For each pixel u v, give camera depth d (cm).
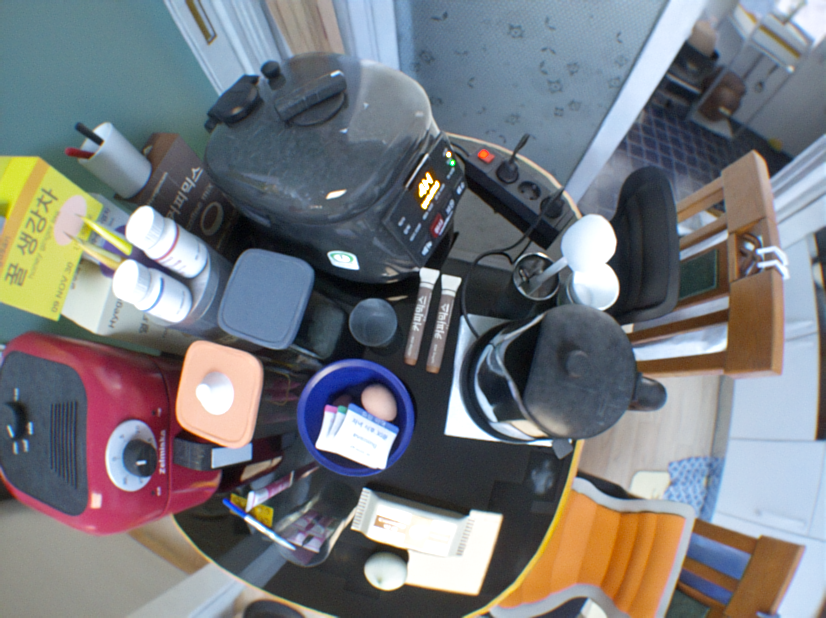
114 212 28.8
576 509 63.9
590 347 28.7
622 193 65.2
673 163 148.1
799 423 63.2
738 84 119.9
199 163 44.9
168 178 39.7
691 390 117.7
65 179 19.7
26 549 45.2
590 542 60.7
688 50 113.9
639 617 40.3
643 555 48.3
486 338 50.8
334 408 45.6
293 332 35.1
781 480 62.6
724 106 134.2
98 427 24.3
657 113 158.2
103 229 23.4
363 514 44.5
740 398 96.3
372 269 47.0
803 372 67.0
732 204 44.3
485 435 48.7
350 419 43.1
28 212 16.5
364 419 44.0
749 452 82.5
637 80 60.8
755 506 69.3
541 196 55.7
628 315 54.0
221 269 37.1
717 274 46.8
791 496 55.6
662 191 54.8
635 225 61.3
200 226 50.2
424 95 39.0
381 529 42.0
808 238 70.2
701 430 112.8
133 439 27.3
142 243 25.1
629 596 45.4
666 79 136.5
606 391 27.6
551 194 52.2
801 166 57.9
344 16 61.1
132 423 27.7
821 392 56.8
